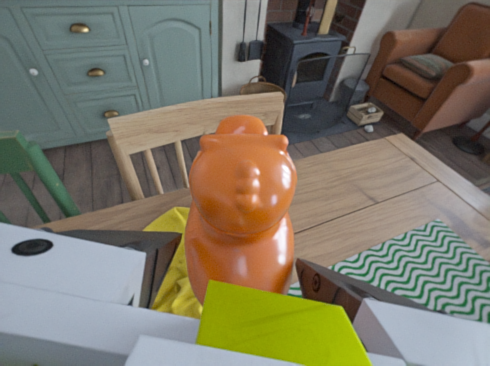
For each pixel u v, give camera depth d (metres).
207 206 0.098
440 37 1.989
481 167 1.831
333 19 2.038
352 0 1.835
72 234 0.078
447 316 0.074
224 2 1.402
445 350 0.060
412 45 1.948
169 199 0.489
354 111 2.075
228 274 0.116
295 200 0.511
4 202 1.325
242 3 1.442
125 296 0.060
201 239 0.130
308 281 0.117
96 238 0.080
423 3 2.328
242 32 1.560
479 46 1.764
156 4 1.198
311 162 0.596
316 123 1.894
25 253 0.059
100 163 1.574
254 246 0.123
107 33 1.206
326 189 0.538
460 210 0.525
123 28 1.214
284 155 0.106
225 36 1.537
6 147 0.401
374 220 0.490
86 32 1.171
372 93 2.184
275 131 0.614
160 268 0.096
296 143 1.866
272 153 0.101
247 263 0.119
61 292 0.051
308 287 0.116
